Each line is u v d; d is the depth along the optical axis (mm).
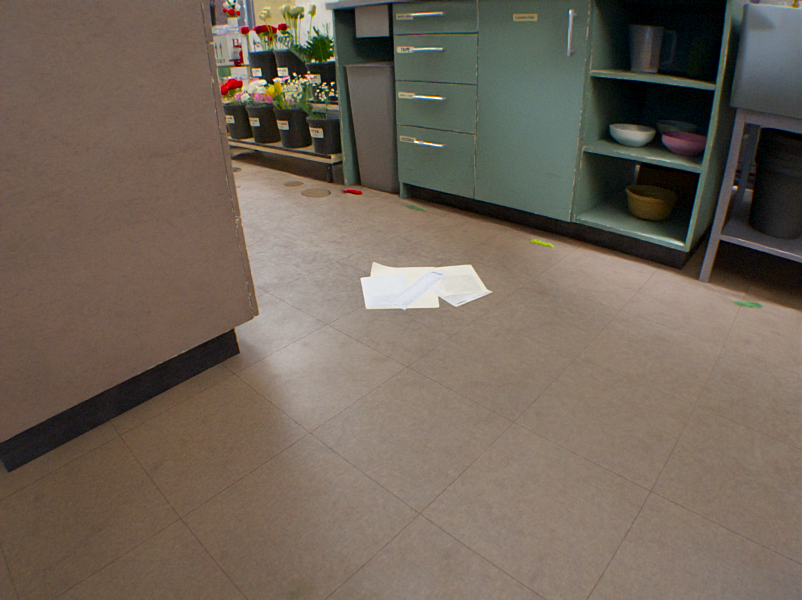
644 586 682
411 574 733
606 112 1735
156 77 880
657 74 1531
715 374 1125
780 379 1088
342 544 784
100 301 943
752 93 1208
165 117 922
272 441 997
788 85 1131
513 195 1920
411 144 2177
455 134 1993
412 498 864
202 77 949
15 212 770
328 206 2323
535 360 1213
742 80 1213
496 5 1636
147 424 1042
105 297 948
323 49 2683
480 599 690
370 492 879
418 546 777
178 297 1076
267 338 1339
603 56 1579
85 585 697
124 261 957
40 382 891
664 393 1077
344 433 1014
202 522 820
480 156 1954
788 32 1075
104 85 814
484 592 700
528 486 875
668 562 713
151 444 988
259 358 1257
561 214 1807
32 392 883
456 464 931
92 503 846
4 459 884
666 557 721
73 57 756
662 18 1825
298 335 1348
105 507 840
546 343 1276
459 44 1806
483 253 1789
